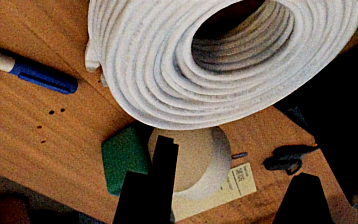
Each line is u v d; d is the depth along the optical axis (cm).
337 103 37.4
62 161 39.4
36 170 39.3
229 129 43.8
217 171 33.8
